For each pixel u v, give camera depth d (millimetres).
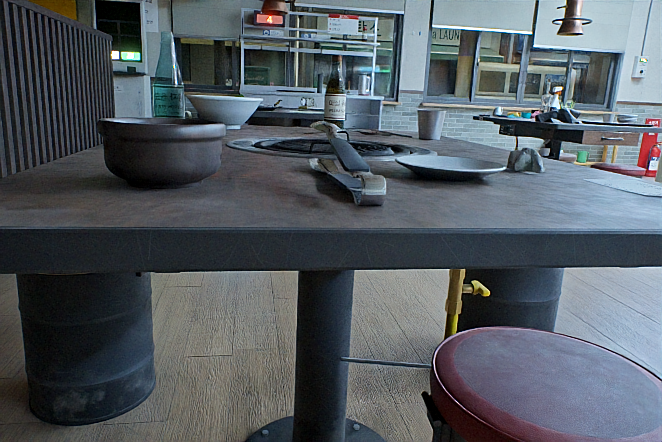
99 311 1176
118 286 1195
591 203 502
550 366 711
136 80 5074
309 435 1035
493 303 1425
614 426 588
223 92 5635
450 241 374
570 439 567
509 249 383
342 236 359
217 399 1350
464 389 656
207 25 5366
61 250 330
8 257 326
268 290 2118
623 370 715
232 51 5565
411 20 5729
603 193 566
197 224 352
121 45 5071
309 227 358
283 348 1638
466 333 826
